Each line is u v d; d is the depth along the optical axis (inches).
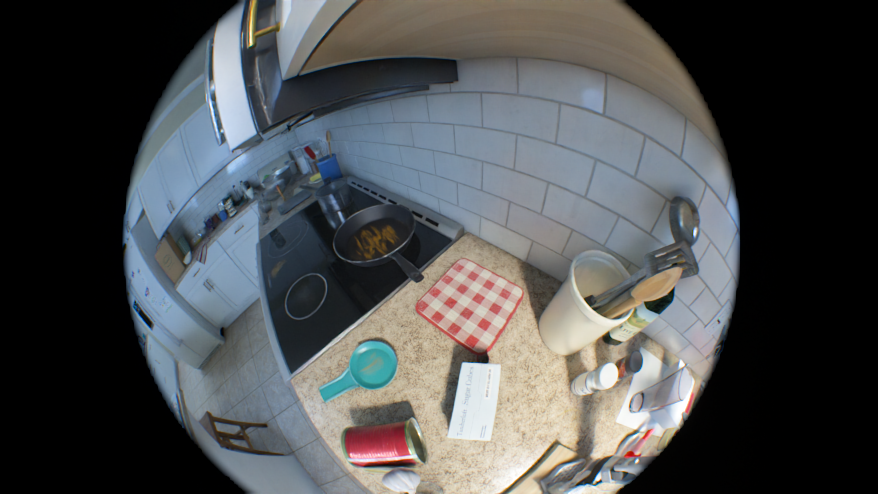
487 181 16.46
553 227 13.97
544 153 11.15
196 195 35.20
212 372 30.07
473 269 18.46
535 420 8.33
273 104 5.02
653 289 3.57
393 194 29.31
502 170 14.65
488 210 18.43
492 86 10.44
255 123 4.85
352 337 14.89
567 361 10.91
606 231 10.29
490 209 18.16
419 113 16.73
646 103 3.43
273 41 2.78
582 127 7.99
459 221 22.68
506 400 10.04
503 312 14.87
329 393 10.93
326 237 25.28
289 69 3.76
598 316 7.10
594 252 10.11
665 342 6.75
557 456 5.12
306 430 27.42
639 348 8.72
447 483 5.63
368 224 25.72
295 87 5.31
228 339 44.81
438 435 8.80
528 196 14.26
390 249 21.76
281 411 29.92
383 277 19.27
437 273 19.04
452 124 15.20
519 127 11.29
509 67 8.57
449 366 12.62
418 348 13.91
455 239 22.01
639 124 4.71
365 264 19.19
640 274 6.22
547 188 12.62
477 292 16.60
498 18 2.58
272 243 26.52
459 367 12.47
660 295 3.43
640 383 6.27
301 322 15.91
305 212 31.95
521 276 17.48
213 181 41.10
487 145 14.18
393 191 29.89
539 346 12.46
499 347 13.12
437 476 6.19
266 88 4.27
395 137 21.59
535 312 14.63
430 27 3.61
